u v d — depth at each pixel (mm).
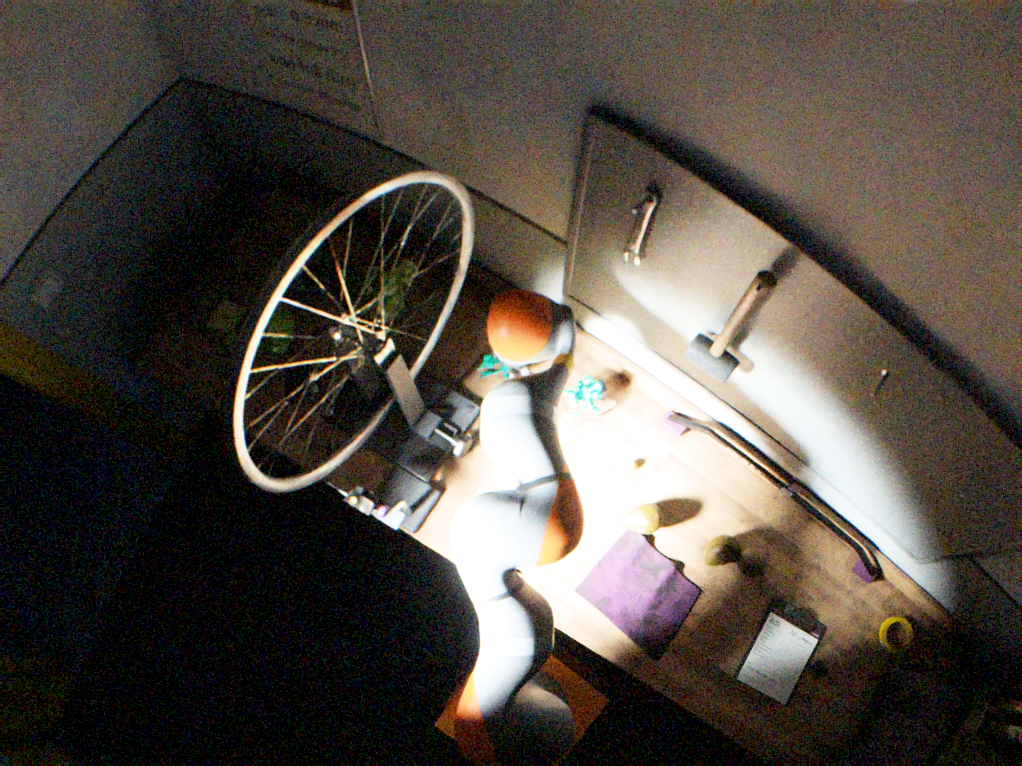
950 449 970
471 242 946
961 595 1491
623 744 2451
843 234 669
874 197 583
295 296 1124
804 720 1646
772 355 1002
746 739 1615
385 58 573
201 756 2035
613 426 1387
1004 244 548
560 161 747
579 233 902
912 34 343
